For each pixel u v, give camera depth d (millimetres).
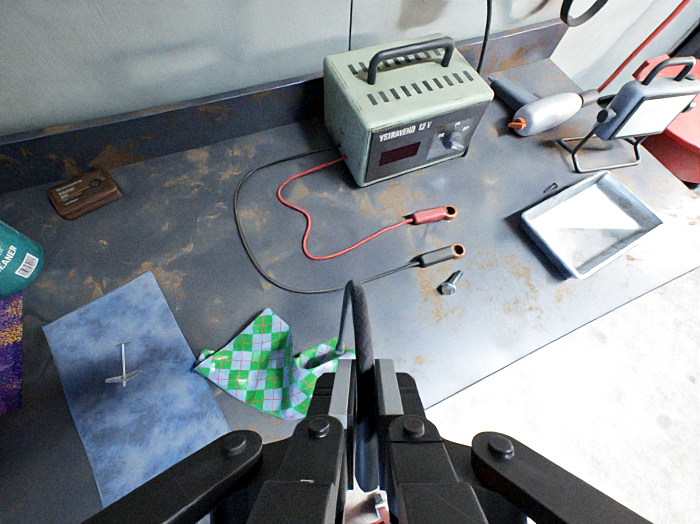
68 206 520
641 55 1063
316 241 554
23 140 490
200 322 481
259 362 459
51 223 531
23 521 373
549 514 56
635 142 689
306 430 76
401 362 478
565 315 531
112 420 417
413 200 608
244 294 504
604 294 554
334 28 557
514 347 501
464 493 53
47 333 455
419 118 490
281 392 429
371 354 114
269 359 459
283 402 419
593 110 762
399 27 607
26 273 474
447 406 1289
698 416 1353
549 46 801
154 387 436
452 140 553
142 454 404
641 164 696
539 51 801
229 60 530
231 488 64
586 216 620
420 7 591
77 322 464
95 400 425
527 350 501
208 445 72
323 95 641
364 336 116
